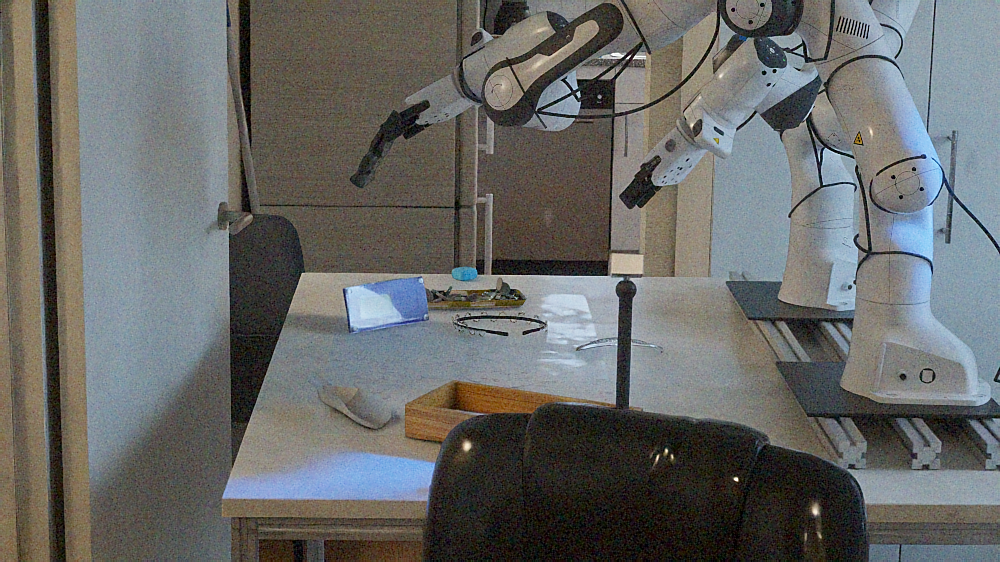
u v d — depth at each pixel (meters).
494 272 7.952
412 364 3.265
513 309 3.664
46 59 2.845
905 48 3.963
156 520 3.201
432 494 2.281
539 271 7.957
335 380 3.159
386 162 5.707
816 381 3.028
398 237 5.756
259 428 2.896
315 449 2.801
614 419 2.203
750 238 4.038
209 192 3.457
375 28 5.623
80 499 2.847
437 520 2.266
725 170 4.006
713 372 3.250
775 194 4.020
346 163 5.705
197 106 3.352
